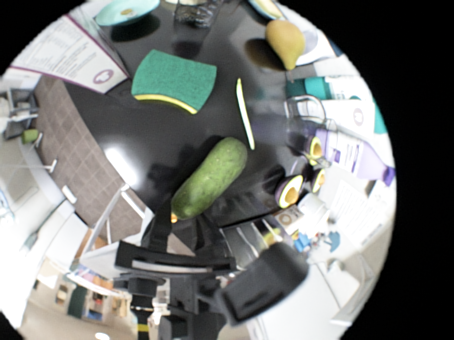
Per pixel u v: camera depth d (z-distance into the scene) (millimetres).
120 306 2905
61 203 921
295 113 114
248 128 133
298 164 177
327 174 188
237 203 212
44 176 786
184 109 124
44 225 638
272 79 85
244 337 949
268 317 245
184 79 82
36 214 565
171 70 74
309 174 196
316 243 254
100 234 1501
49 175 876
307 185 217
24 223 365
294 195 157
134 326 2151
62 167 882
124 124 124
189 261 103
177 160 160
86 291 2494
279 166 177
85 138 799
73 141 776
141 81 78
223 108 124
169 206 145
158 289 515
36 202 602
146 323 210
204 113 128
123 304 3026
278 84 88
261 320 254
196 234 165
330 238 148
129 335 1728
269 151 160
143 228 298
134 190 178
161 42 57
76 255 1970
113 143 135
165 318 55
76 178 994
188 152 155
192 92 92
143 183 173
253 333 319
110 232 1482
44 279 327
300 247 332
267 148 157
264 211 238
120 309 2801
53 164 804
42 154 699
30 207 498
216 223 235
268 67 71
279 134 142
